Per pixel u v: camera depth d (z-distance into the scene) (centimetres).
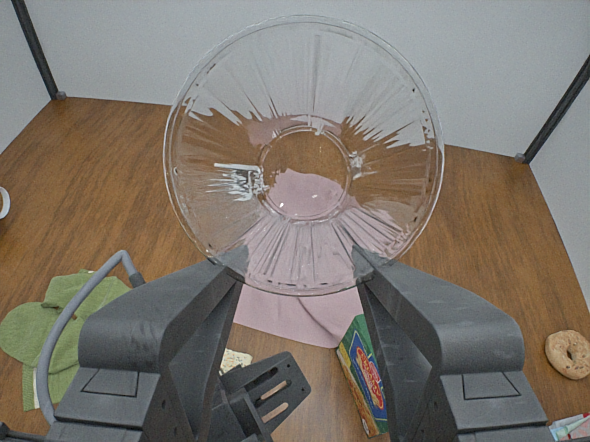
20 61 71.0
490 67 67.7
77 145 74.0
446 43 65.5
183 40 71.5
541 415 6.0
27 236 58.5
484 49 65.0
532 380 49.9
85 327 7.2
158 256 58.5
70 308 21.5
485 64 67.4
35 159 70.5
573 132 67.8
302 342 51.5
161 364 7.1
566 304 58.9
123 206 64.5
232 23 67.8
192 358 10.7
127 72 78.8
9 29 65.4
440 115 78.7
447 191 74.2
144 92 82.9
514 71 67.4
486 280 60.9
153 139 76.8
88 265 56.2
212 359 10.7
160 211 64.5
